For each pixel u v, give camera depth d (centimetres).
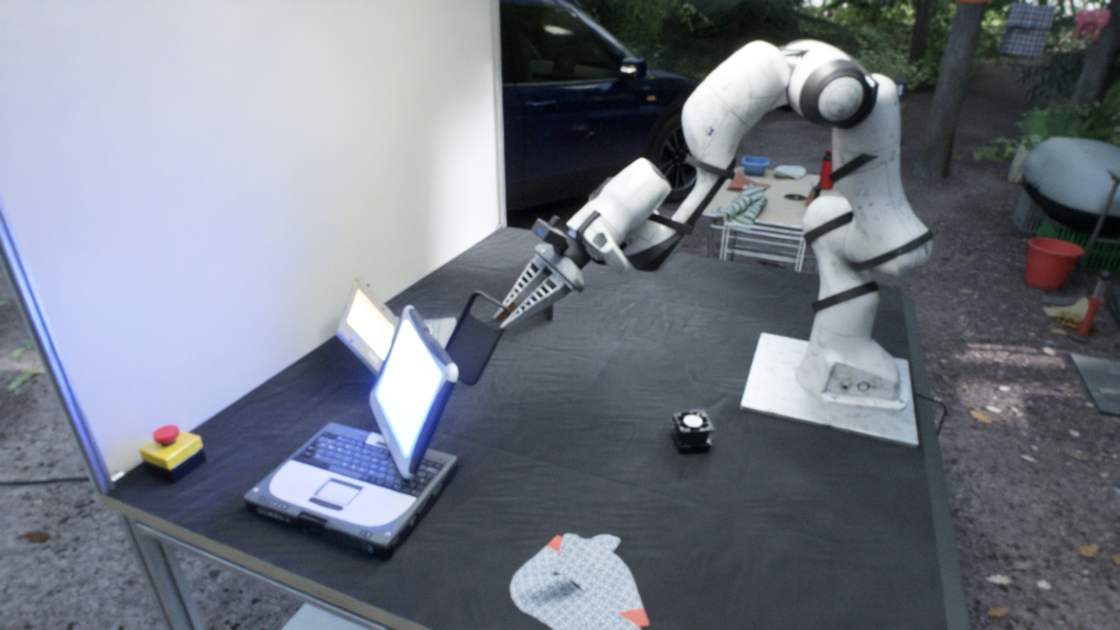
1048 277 377.5
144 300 108.6
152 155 105.3
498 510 104.4
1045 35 548.1
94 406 103.7
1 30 82.7
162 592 115.9
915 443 119.1
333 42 138.2
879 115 104.4
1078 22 532.0
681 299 176.5
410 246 179.2
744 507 105.6
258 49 120.8
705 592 90.5
